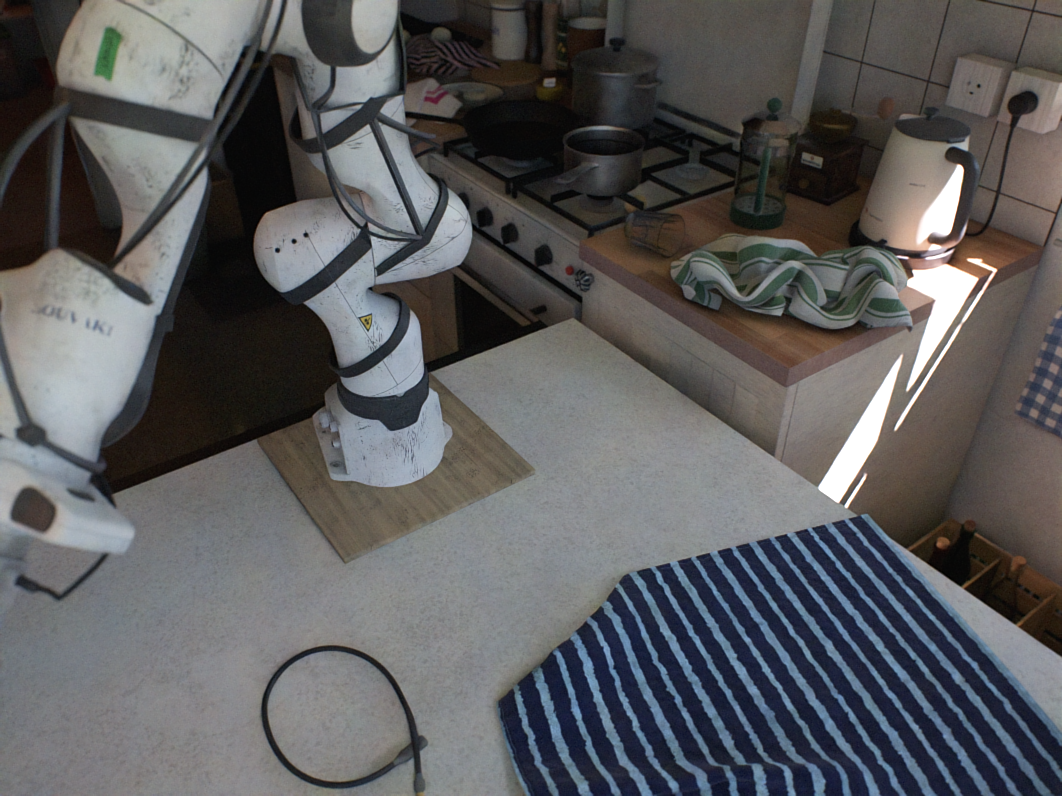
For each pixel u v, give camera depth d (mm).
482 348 1494
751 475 1227
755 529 1143
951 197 1450
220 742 905
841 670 964
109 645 1004
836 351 1322
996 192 1522
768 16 1797
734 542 1125
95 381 576
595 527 1148
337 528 1136
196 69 654
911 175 1433
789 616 1024
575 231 1707
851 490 1607
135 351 601
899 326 1398
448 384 1406
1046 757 880
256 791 863
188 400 2624
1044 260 1576
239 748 900
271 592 1065
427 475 1217
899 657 977
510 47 2486
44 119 600
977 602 1044
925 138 1400
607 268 1553
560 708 919
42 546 1129
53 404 563
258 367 2760
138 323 598
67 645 1004
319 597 1058
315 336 2901
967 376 1653
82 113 629
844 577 1071
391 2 747
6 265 3315
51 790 865
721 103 1975
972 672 961
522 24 2459
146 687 959
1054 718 920
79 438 579
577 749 891
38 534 533
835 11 1739
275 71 2620
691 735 902
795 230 1624
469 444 1270
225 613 1040
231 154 3503
